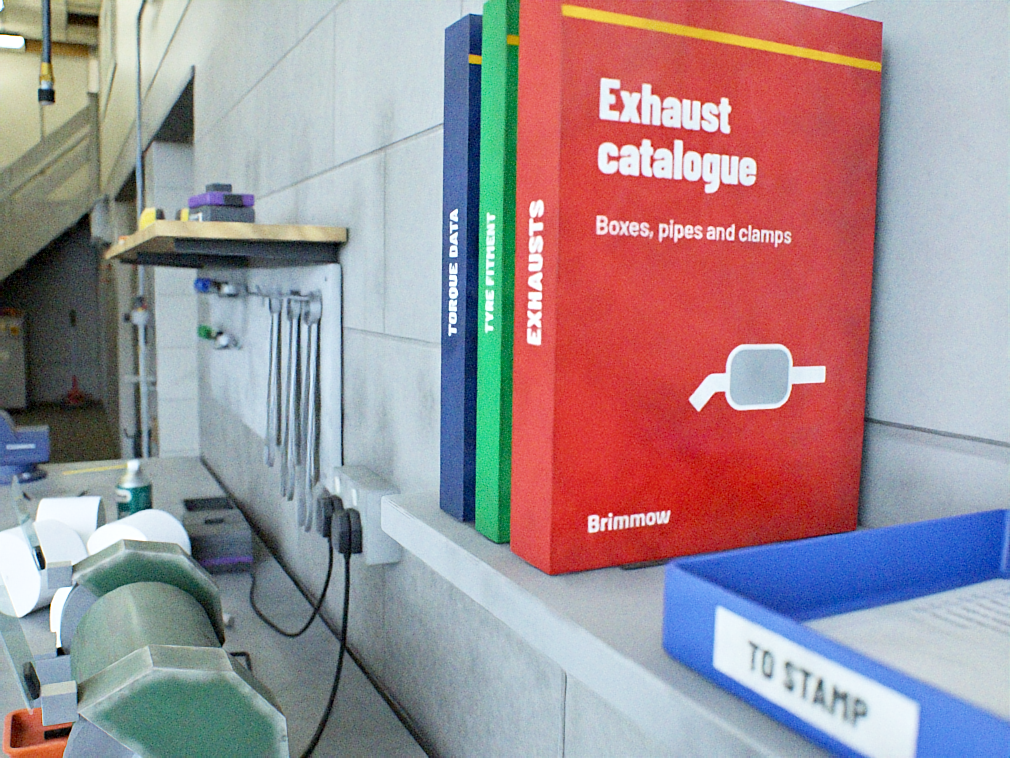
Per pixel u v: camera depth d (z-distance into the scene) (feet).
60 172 29.959
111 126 22.773
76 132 30.039
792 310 1.317
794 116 1.281
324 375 4.212
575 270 1.152
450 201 1.441
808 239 1.316
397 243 3.442
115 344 23.225
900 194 1.377
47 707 1.951
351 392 4.054
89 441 25.542
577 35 1.118
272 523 5.740
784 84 1.267
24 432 7.404
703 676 0.882
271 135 5.405
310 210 4.611
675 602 0.915
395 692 3.653
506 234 1.279
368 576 3.923
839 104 1.316
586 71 1.129
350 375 4.060
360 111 3.810
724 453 1.290
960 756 0.617
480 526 1.378
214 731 2.077
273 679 3.827
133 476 5.337
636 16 1.151
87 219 33.203
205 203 4.399
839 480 1.396
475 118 1.376
